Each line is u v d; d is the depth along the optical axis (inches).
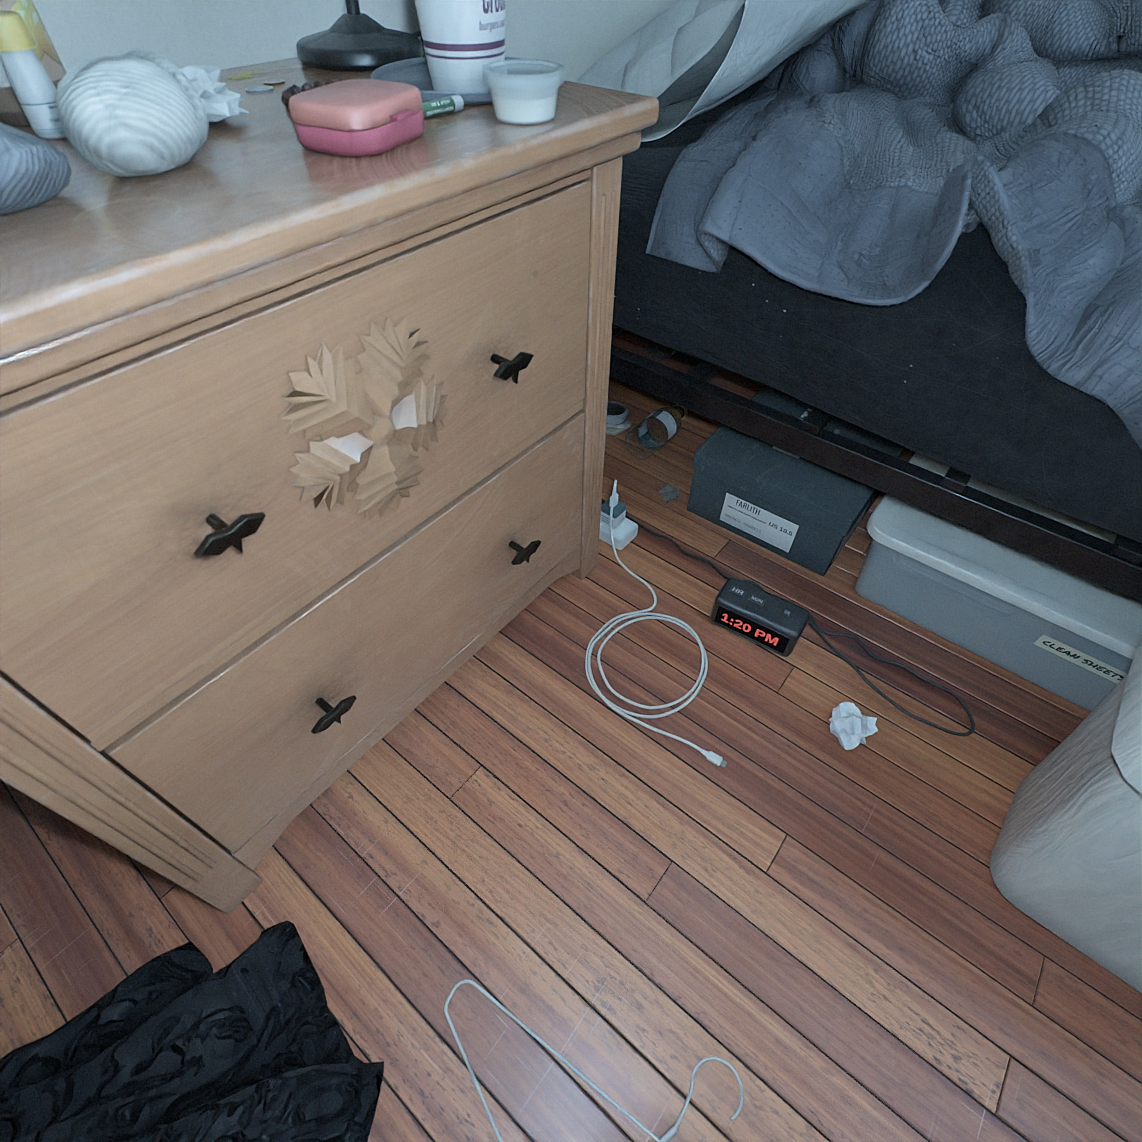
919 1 33.76
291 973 24.53
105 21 23.32
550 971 25.34
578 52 41.39
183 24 25.10
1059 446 24.80
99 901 26.95
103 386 13.50
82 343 12.37
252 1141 19.64
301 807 27.23
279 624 21.34
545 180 20.00
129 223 13.47
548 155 18.97
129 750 18.61
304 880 27.67
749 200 25.78
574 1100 22.66
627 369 36.20
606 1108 22.53
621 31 43.45
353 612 23.63
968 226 24.64
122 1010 23.18
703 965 25.52
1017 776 31.03
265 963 24.18
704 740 32.21
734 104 42.18
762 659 35.59
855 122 32.90
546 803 29.95
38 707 15.76
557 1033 23.98
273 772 24.48
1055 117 27.19
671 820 29.45
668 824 29.32
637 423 51.01
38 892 27.17
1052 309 22.56
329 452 18.83
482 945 25.94
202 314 13.90
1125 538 25.63
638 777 30.96
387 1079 23.03
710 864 28.14
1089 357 21.88
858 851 28.56
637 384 36.39
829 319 27.54
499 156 17.59
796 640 34.22
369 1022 24.17
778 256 25.70
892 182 27.26
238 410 16.17
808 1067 23.34
